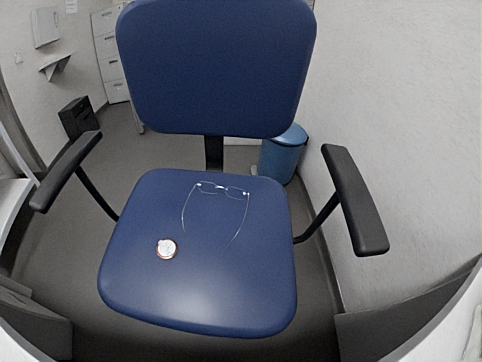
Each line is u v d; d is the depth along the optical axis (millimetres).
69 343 347
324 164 856
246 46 282
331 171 294
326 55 697
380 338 313
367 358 319
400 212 395
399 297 328
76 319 465
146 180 501
